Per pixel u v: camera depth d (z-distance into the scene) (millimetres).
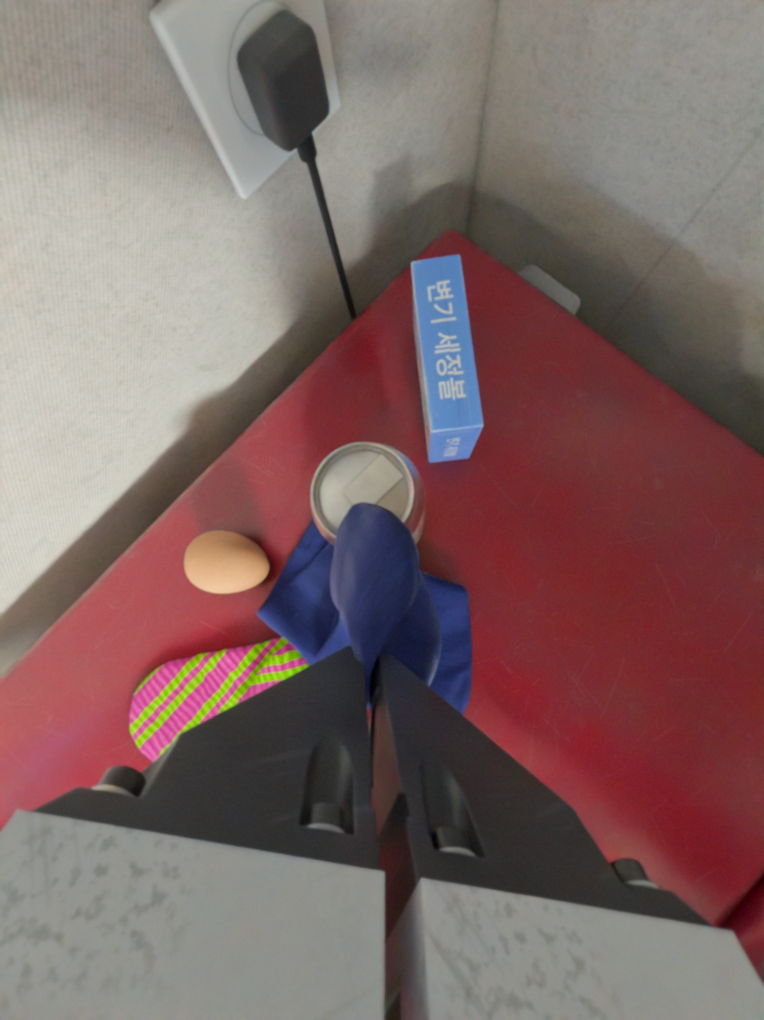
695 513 282
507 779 74
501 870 55
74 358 242
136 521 404
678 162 286
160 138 198
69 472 299
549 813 68
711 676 265
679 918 54
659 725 263
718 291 332
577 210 368
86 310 228
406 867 55
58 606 406
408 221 392
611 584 280
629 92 276
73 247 203
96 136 180
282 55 183
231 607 304
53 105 164
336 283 376
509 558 290
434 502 302
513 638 281
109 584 317
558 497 293
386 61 258
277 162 241
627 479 290
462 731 86
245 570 274
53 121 167
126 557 321
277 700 80
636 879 59
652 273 362
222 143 211
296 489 314
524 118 340
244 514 315
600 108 295
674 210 311
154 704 294
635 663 270
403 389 319
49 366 235
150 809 51
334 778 67
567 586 283
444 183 392
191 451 391
